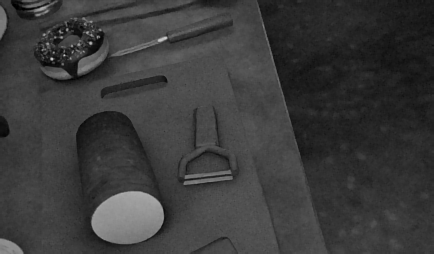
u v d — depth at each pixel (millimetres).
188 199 871
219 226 837
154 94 1008
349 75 2271
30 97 1058
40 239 875
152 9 1167
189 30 1090
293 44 2410
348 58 2326
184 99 993
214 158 911
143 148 892
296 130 2140
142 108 992
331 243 1853
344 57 2332
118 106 1001
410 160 2005
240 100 995
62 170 932
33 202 918
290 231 834
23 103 1051
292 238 827
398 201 1915
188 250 820
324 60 2335
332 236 1868
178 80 1021
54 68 1048
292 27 2472
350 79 2258
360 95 2204
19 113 1037
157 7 1169
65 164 939
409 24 2400
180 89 1008
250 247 812
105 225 807
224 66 1029
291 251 815
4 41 1161
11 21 1197
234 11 1134
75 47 1041
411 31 2375
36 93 1063
